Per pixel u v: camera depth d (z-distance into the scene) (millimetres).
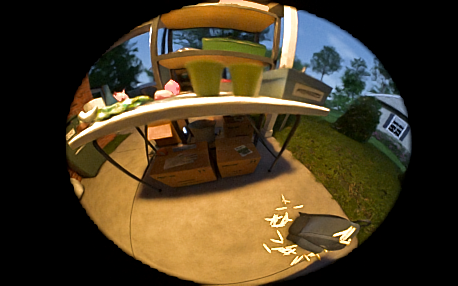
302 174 726
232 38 292
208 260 158
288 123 1799
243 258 188
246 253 220
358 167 687
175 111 141
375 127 927
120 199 331
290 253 178
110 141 965
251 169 682
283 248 220
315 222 230
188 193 554
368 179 468
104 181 375
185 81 4087
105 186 340
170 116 144
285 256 166
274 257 174
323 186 585
